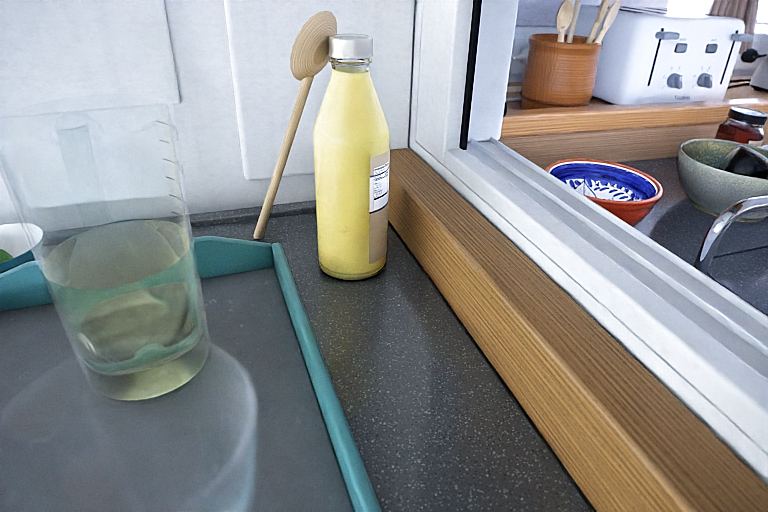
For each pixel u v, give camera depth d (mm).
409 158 629
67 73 516
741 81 1262
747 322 319
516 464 332
